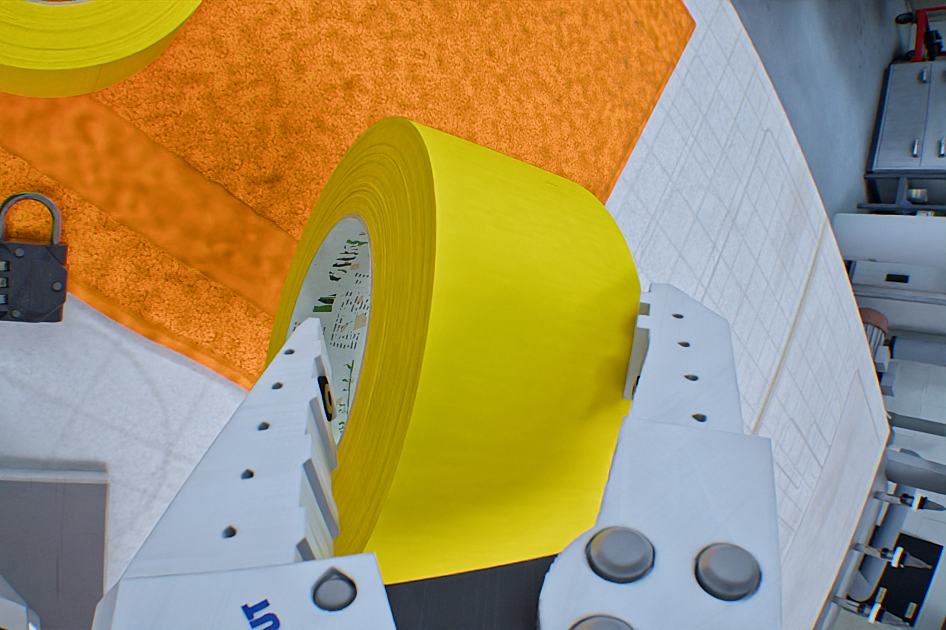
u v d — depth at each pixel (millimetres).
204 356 271
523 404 98
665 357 90
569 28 398
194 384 274
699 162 539
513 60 369
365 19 298
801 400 825
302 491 70
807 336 802
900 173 3317
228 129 263
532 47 378
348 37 294
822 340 855
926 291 2889
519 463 99
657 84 474
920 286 2911
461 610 52
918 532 2701
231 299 277
